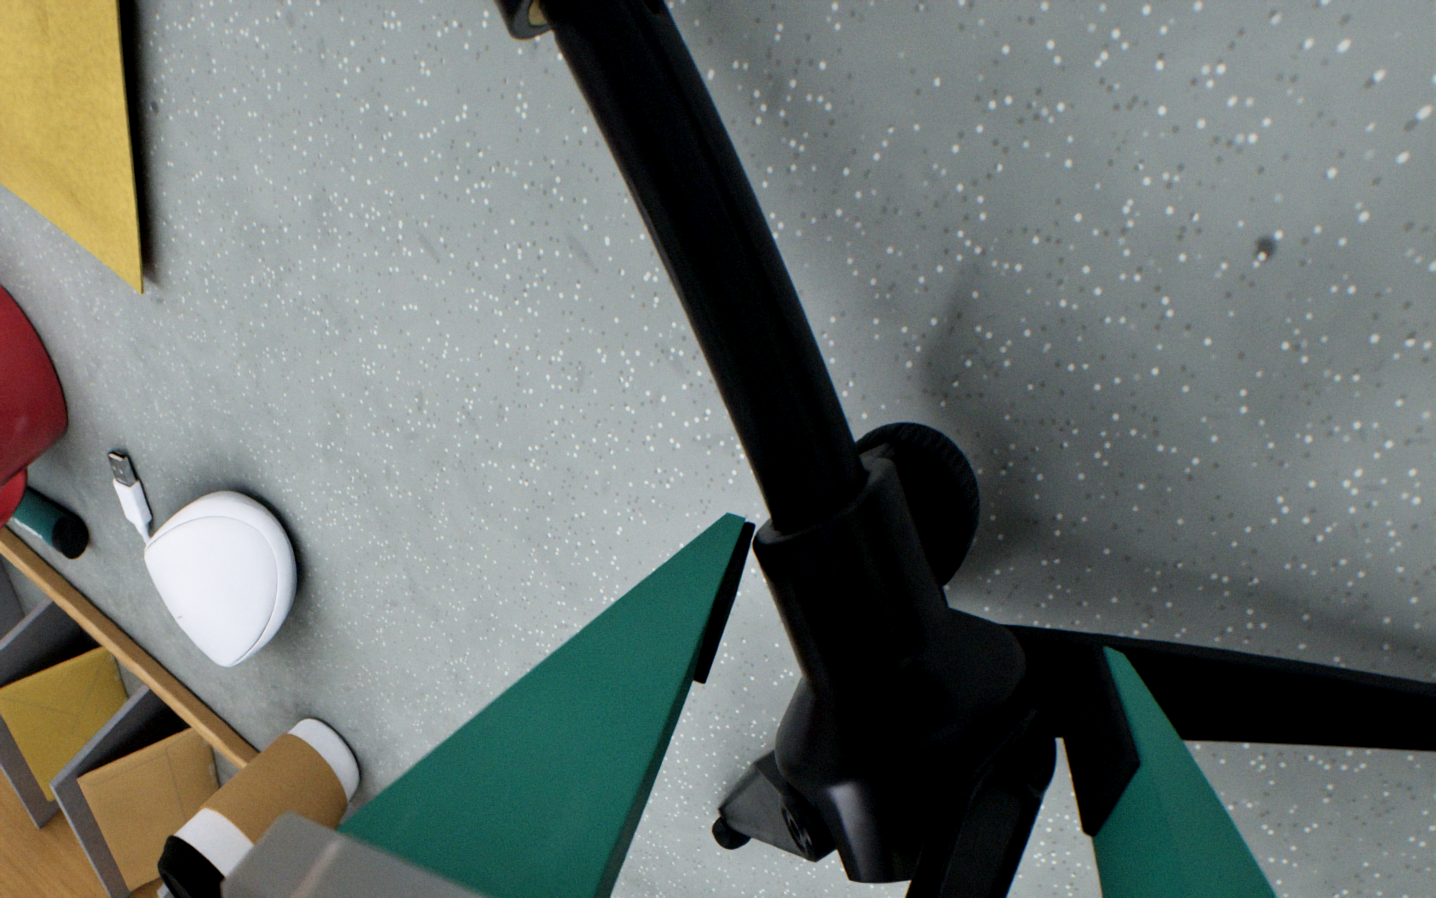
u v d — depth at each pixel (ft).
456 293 0.667
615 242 0.550
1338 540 0.351
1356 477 0.327
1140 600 0.458
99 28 0.657
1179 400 0.376
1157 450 0.401
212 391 0.980
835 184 0.434
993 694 0.377
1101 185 0.341
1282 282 0.306
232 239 0.787
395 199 0.641
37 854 2.213
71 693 1.899
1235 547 0.397
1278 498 0.365
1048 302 0.396
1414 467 0.304
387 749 1.294
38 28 0.673
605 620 0.350
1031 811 0.388
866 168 0.417
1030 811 0.388
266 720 1.539
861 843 0.430
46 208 0.895
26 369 1.156
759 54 0.412
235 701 1.579
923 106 0.376
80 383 1.173
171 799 1.918
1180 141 0.303
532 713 0.300
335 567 1.060
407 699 1.157
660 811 0.943
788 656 0.687
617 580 0.763
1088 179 0.344
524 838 0.254
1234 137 0.286
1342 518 0.343
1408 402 0.292
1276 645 0.409
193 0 0.616
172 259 0.863
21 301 1.124
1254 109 0.274
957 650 0.391
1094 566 0.468
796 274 0.485
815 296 0.486
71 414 1.255
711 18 0.414
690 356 0.572
